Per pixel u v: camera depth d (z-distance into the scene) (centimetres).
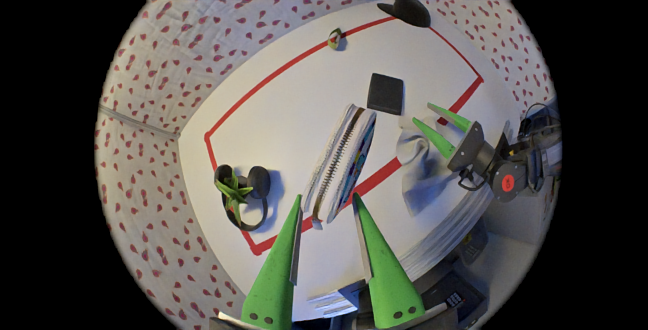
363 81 38.6
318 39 43.9
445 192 30.5
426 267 25.4
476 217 25.2
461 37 37.7
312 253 32.4
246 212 36.5
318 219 11.4
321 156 9.8
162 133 36.3
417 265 26.1
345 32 43.2
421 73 36.9
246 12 28.9
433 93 35.4
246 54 44.5
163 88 26.2
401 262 27.4
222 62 39.9
